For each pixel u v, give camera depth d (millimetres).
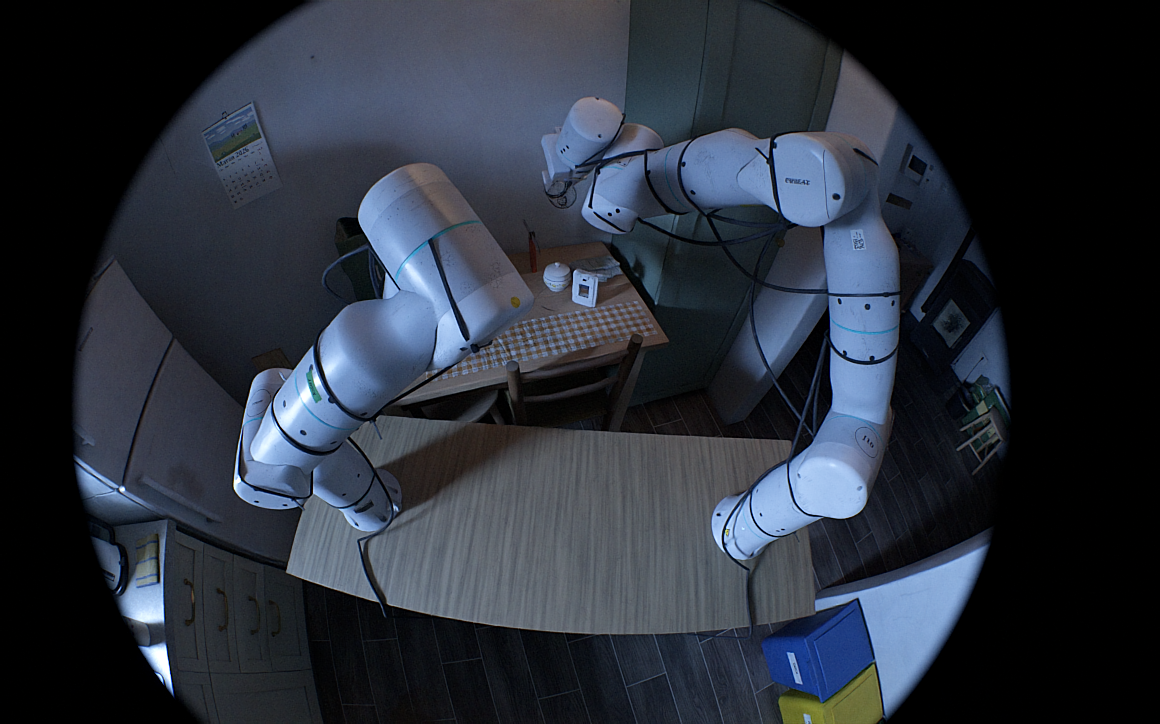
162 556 542
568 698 1096
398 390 337
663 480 788
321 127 727
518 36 658
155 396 645
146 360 613
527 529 738
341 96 672
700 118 632
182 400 770
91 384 384
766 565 657
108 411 445
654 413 1800
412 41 600
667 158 386
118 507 509
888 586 737
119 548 500
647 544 709
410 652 1198
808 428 470
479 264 276
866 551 1281
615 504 762
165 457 654
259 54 431
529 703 1088
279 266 1055
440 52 654
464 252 272
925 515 1307
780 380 1897
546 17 612
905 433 1633
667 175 395
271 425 345
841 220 280
